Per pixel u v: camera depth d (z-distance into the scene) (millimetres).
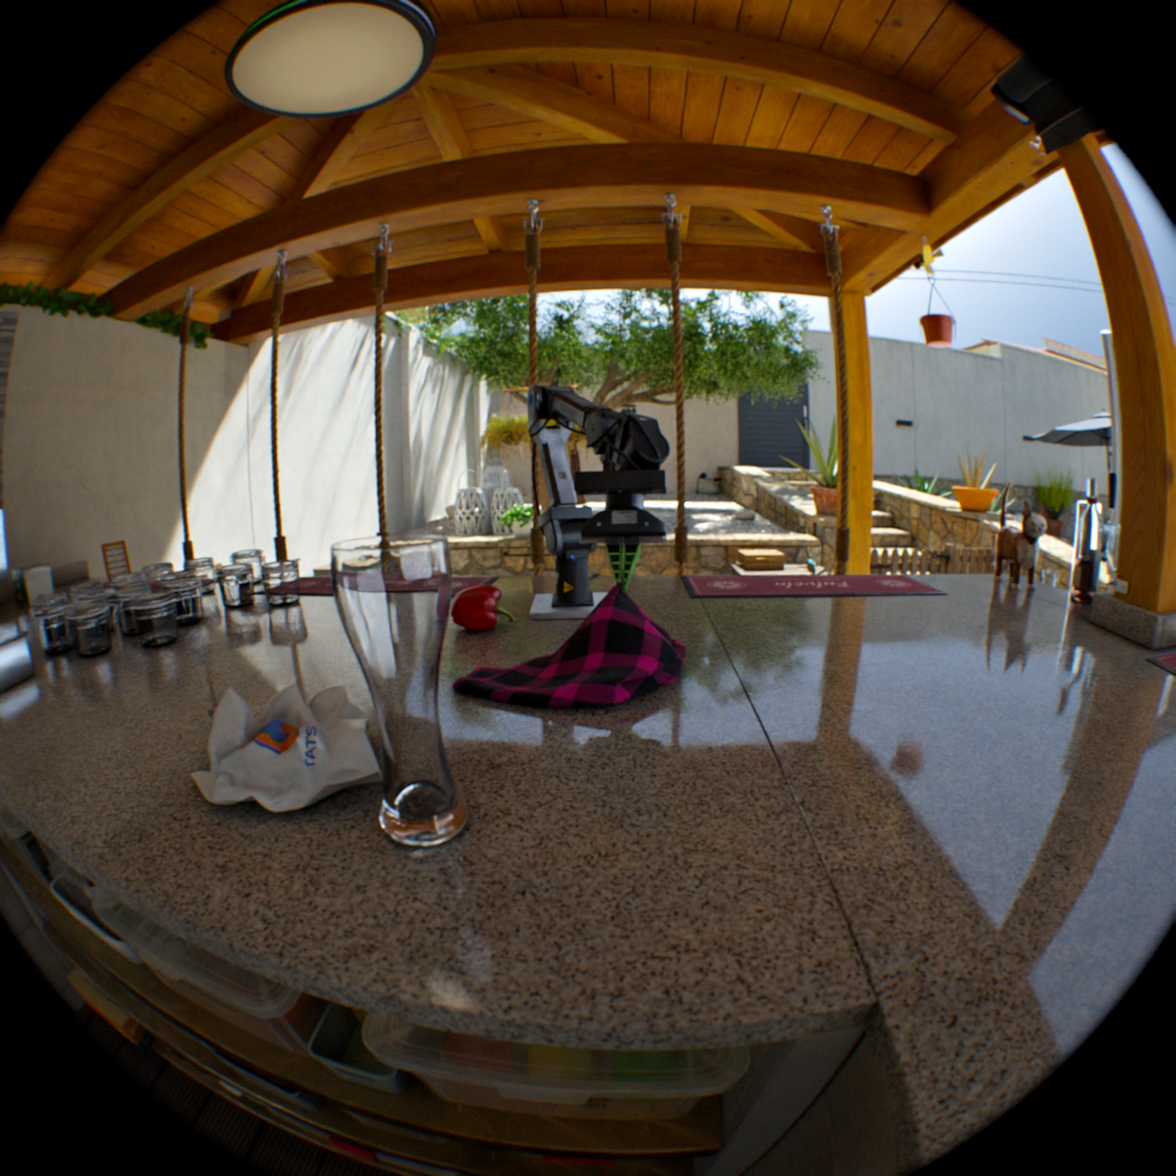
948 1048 137
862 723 510
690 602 1062
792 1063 241
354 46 627
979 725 464
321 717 520
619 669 620
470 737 522
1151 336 478
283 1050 378
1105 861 212
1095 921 165
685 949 252
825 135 1309
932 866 282
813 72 894
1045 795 319
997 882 246
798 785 412
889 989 193
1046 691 510
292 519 3180
